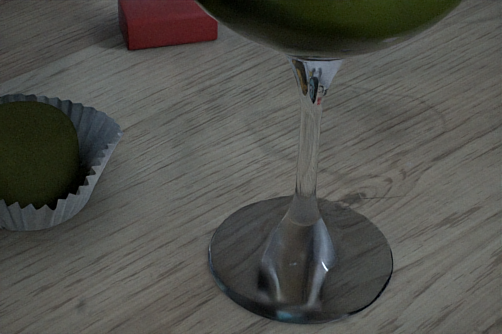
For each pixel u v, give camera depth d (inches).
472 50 23.39
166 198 19.75
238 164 20.48
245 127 21.29
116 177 20.13
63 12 24.07
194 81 22.34
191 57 22.95
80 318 17.62
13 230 18.98
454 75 22.71
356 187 20.09
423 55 23.21
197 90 22.12
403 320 17.76
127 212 19.46
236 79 22.42
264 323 17.64
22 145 18.66
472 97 22.18
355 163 20.59
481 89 22.38
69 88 22.06
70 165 19.17
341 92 22.19
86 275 18.31
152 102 21.80
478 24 24.13
